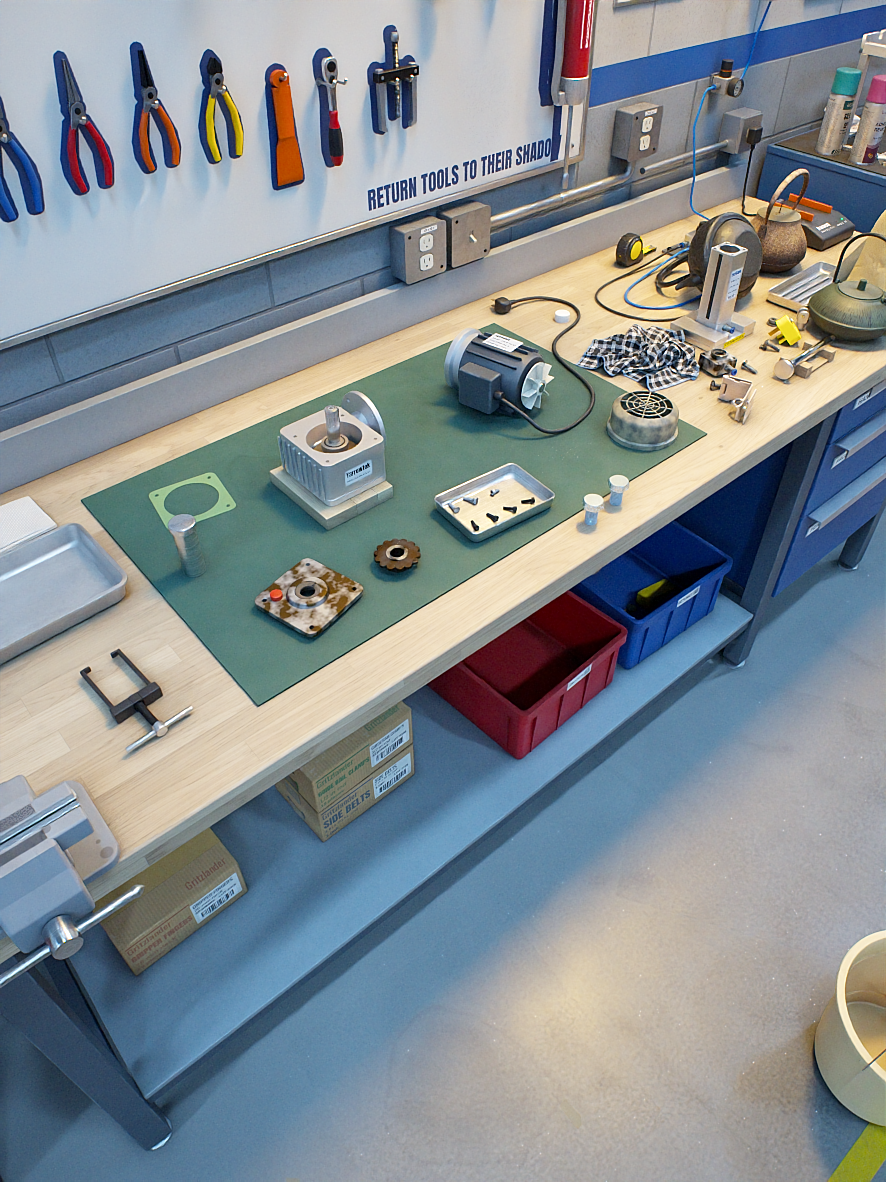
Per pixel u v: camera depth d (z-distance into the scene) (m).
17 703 1.044
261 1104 1.505
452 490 1.305
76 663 1.091
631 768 2.018
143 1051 1.376
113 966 1.478
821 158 2.197
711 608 2.077
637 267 1.952
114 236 1.282
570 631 1.968
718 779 1.992
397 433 1.458
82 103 1.153
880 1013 1.584
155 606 1.165
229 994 1.443
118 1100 1.264
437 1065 1.551
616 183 1.948
